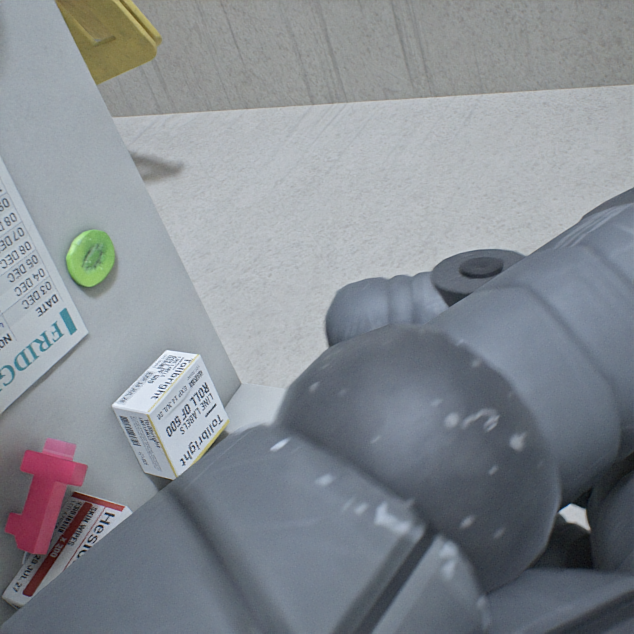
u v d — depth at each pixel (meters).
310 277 0.983
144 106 1.578
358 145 1.218
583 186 0.960
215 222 1.164
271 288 0.989
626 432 0.051
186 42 1.423
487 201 0.996
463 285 0.090
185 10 1.377
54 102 0.607
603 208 0.065
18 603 0.591
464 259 0.096
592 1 1.063
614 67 1.108
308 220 1.090
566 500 0.051
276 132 1.344
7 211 0.575
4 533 0.600
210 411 0.728
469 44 1.183
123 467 0.701
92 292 0.654
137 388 0.693
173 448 0.688
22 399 0.604
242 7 1.320
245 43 1.366
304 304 0.943
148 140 1.487
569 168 0.998
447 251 0.940
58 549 0.615
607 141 1.020
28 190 0.593
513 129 1.115
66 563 0.602
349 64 1.300
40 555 0.616
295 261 1.020
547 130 1.086
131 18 1.052
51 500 0.584
